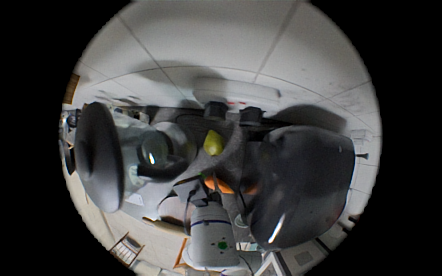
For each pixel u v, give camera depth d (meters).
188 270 0.419
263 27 0.067
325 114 0.234
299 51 0.082
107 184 0.074
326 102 0.170
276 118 0.417
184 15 0.059
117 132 0.087
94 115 0.076
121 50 0.086
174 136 0.299
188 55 0.128
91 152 0.072
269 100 0.189
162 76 0.187
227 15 0.060
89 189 0.073
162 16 0.054
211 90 0.190
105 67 0.109
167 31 0.077
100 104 0.078
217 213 0.237
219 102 0.214
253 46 0.099
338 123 0.260
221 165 0.440
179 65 0.153
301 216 0.129
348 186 0.129
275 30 0.066
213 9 0.053
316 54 0.073
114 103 0.380
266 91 0.190
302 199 0.130
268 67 0.134
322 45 0.056
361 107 0.106
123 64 0.121
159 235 1.302
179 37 0.090
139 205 0.432
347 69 0.061
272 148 0.193
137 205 0.432
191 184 0.234
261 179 0.212
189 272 0.398
